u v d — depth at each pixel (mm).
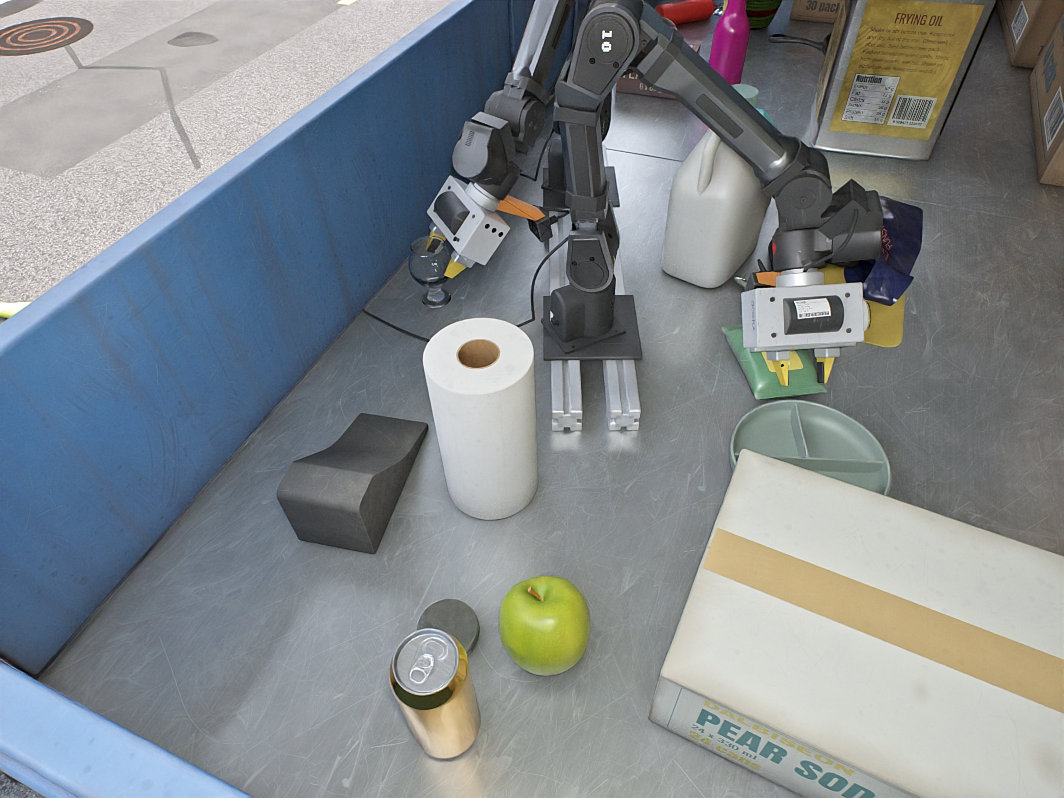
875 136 1368
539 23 959
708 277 1098
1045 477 846
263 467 893
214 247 778
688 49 705
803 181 738
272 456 906
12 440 616
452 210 1003
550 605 648
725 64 1508
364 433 895
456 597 760
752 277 942
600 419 933
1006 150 1397
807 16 1913
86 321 653
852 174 1351
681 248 1091
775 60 1744
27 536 655
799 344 810
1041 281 1106
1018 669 563
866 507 675
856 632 589
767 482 699
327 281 994
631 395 907
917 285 1109
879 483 834
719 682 564
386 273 1141
